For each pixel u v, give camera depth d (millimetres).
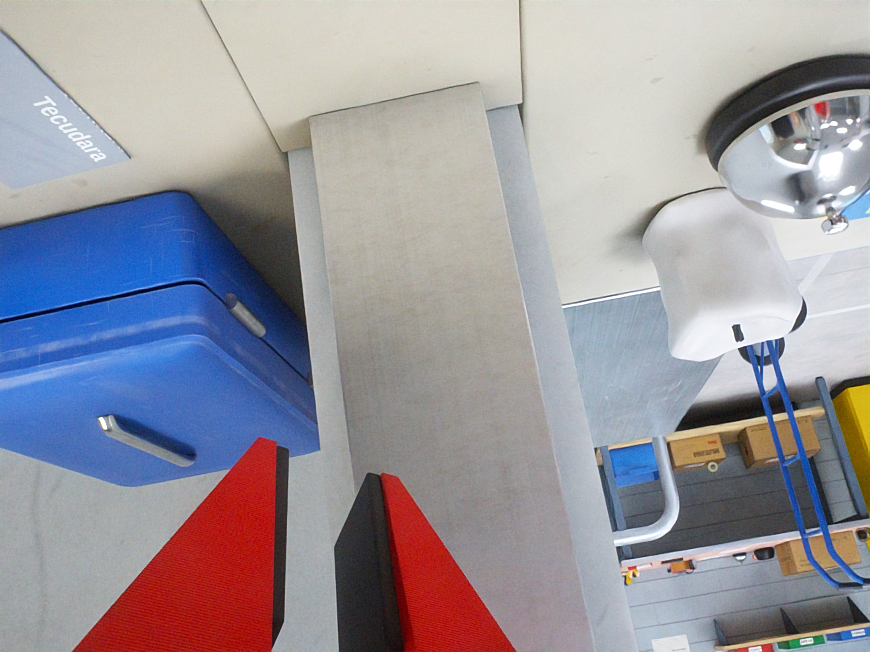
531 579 282
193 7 286
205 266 374
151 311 360
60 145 341
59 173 358
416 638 89
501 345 310
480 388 305
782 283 453
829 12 342
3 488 712
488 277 319
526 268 344
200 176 380
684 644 5276
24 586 683
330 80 333
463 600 99
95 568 681
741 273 454
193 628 78
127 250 373
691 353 488
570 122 386
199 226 385
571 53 340
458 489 295
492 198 329
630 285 586
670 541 5484
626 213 481
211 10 289
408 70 334
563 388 326
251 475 105
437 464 298
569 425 321
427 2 301
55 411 400
